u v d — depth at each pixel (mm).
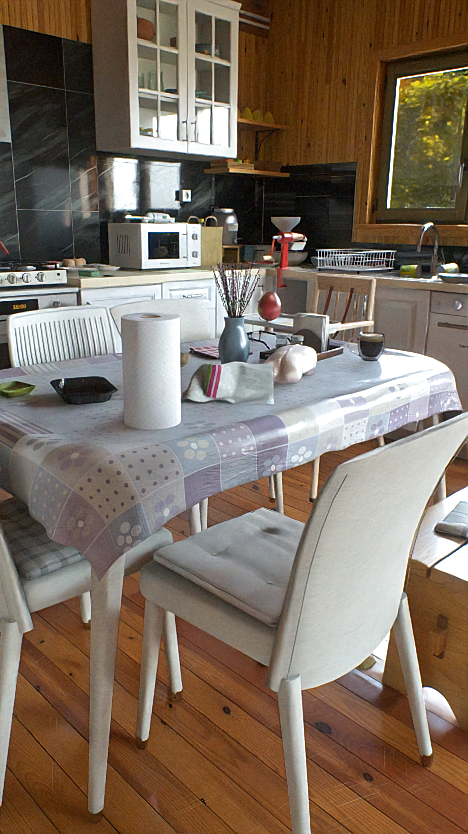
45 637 1908
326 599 1118
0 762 1311
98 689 1280
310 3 4133
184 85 3641
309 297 3857
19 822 1322
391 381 1785
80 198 3702
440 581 1429
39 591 1312
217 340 2380
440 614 1569
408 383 1799
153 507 1199
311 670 1167
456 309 3216
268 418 1438
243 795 1392
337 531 1030
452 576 1406
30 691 1689
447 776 1449
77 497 1188
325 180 4298
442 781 1435
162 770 1453
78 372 1883
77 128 3597
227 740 1539
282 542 1426
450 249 3774
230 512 2746
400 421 1776
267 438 1398
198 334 2733
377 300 3536
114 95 3503
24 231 3514
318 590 1095
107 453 1201
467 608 1512
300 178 4439
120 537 1187
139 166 3927
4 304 2909
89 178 3714
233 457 1331
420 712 1439
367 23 3882
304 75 4268
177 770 1453
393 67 3859
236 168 4200
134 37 3363
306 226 4481
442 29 3576
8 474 1304
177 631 1945
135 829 1311
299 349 1837
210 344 2328
